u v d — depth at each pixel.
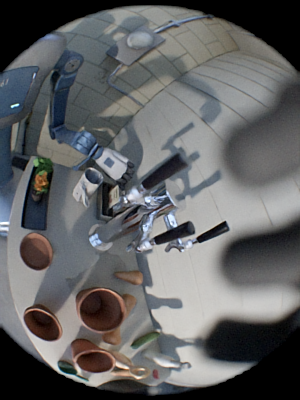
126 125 1.026
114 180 0.554
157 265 0.493
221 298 0.275
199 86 0.500
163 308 0.407
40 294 0.186
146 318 0.389
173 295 0.396
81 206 0.468
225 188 0.365
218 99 0.407
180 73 0.622
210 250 0.359
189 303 0.344
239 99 0.330
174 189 0.269
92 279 0.354
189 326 0.298
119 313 0.260
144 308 0.419
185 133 0.524
